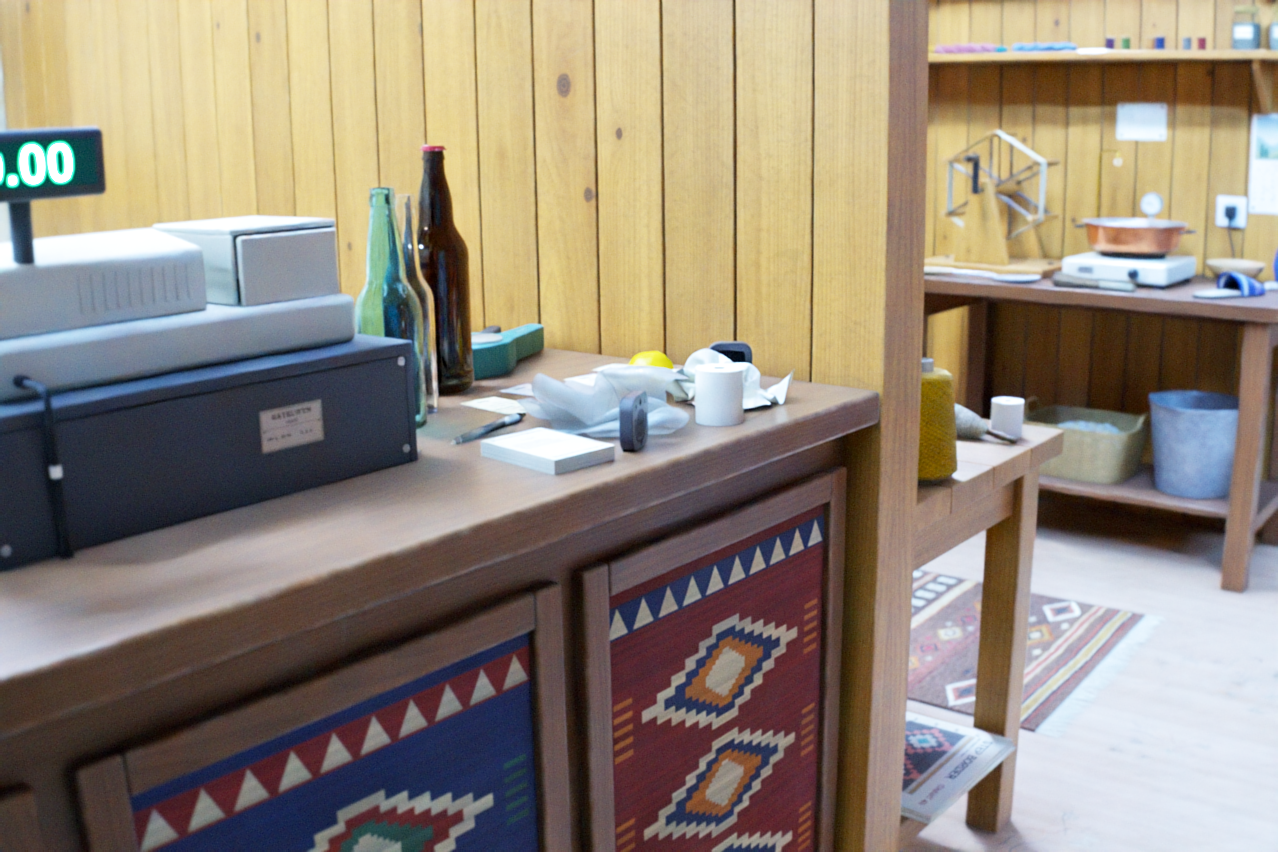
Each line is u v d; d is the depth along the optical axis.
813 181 1.517
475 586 1.088
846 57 1.453
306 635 0.952
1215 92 3.586
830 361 1.545
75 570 0.898
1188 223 3.713
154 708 0.854
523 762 1.157
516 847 1.165
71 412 0.923
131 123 2.430
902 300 1.516
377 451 1.165
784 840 1.562
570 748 1.218
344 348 1.143
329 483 1.127
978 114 4.066
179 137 2.329
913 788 1.931
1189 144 3.665
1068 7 3.810
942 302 3.876
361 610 0.929
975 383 4.164
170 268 1.038
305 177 2.110
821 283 1.532
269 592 0.863
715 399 1.326
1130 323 3.884
